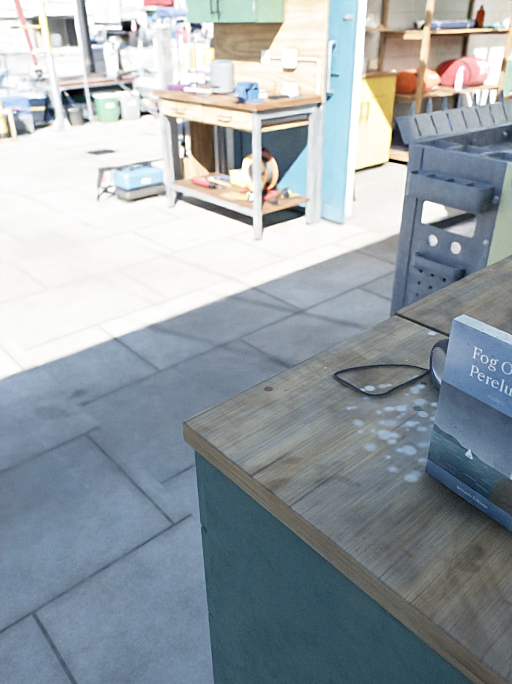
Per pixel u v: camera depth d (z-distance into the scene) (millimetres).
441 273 1712
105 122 8645
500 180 1505
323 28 3666
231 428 656
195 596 1540
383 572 483
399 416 672
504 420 486
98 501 1849
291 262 3639
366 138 5529
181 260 3692
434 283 1788
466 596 462
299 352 2658
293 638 650
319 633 599
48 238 4097
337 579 537
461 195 1550
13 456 2045
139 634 1447
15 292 3285
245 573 690
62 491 1890
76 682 1344
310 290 3262
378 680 542
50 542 1706
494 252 1584
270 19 3806
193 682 1341
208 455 644
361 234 4092
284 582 620
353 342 826
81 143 7262
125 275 3485
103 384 2444
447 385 527
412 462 602
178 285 3345
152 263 3652
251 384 2430
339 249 3833
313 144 4011
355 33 3644
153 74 6729
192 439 662
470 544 508
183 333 2832
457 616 447
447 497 558
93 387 2424
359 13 3723
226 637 812
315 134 3988
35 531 1743
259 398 707
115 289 3306
